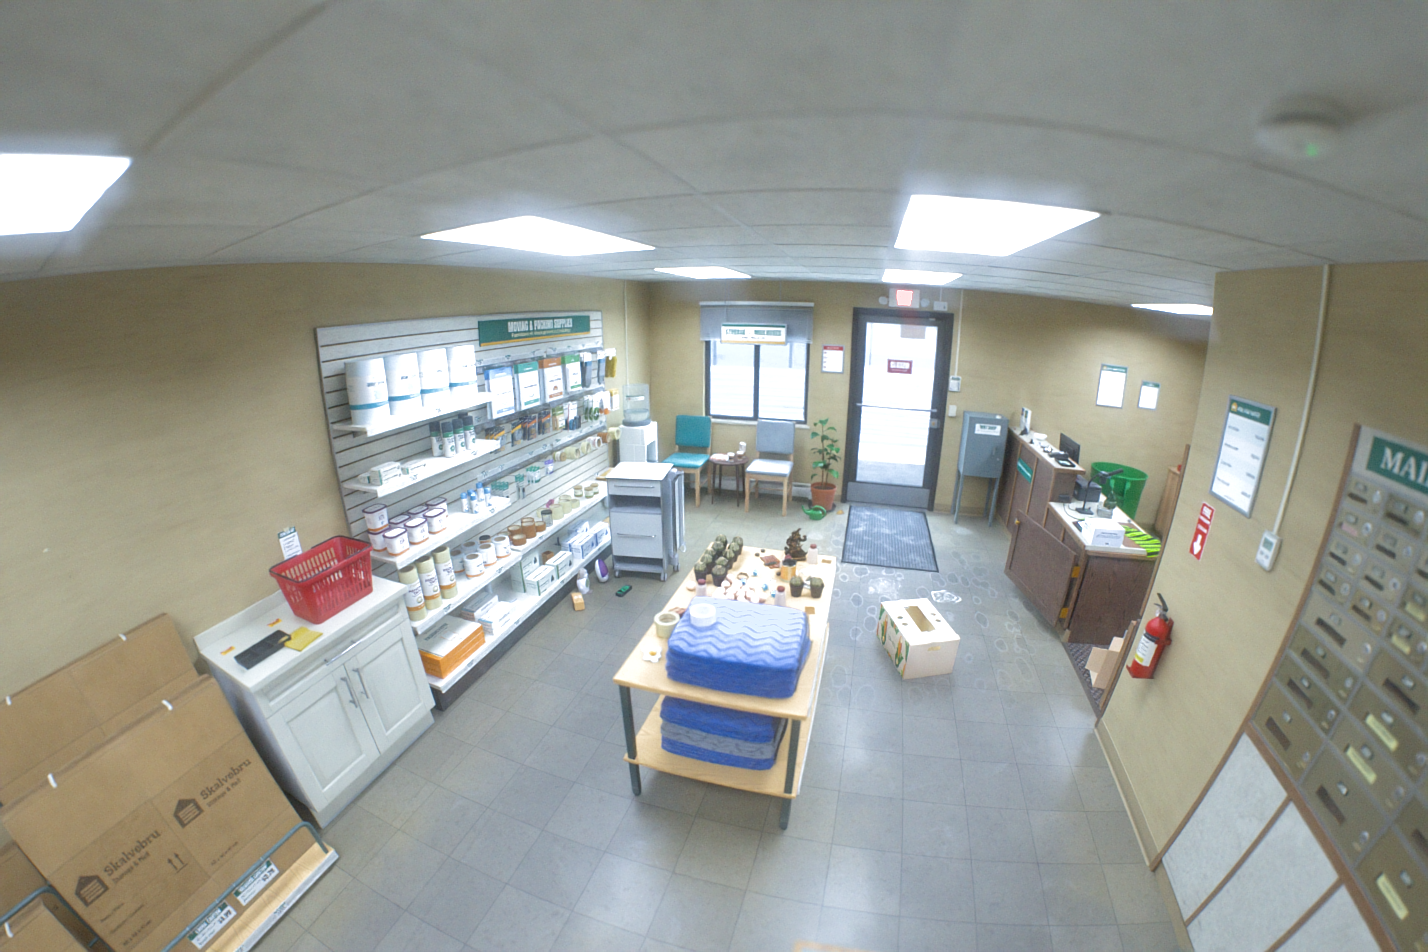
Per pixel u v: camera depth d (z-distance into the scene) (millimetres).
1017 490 4687
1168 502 4633
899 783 2228
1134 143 672
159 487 1404
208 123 497
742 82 679
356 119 648
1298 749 974
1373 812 631
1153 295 2943
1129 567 2930
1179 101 485
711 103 765
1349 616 891
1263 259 1192
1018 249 2030
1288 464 1229
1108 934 1314
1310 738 938
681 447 6271
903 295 5033
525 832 1940
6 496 833
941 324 5099
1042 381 4919
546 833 1948
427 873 1664
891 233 2015
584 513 4849
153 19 248
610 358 4702
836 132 887
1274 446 1306
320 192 995
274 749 1592
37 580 934
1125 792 1915
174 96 393
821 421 5345
